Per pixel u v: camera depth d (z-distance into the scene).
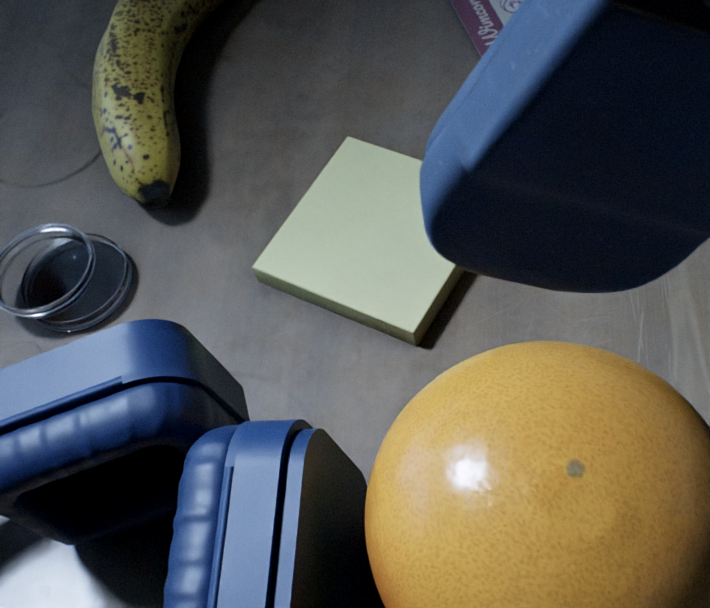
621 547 0.286
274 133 0.513
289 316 0.455
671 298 0.428
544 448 0.296
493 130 0.123
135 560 0.406
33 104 0.553
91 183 0.516
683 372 0.410
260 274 0.460
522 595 0.287
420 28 0.535
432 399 0.323
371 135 0.502
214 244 0.483
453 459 0.302
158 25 0.521
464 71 0.514
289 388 0.436
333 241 0.459
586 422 0.300
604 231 0.141
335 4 0.555
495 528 0.291
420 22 0.537
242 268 0.473
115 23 0.520
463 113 0.130
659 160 0.126
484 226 0.139
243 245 0.480
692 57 0.113
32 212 0.512
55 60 0.569
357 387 0.430
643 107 0.119
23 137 0.541
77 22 0.583
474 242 0.142
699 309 0.423
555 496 0.290
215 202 0.496
